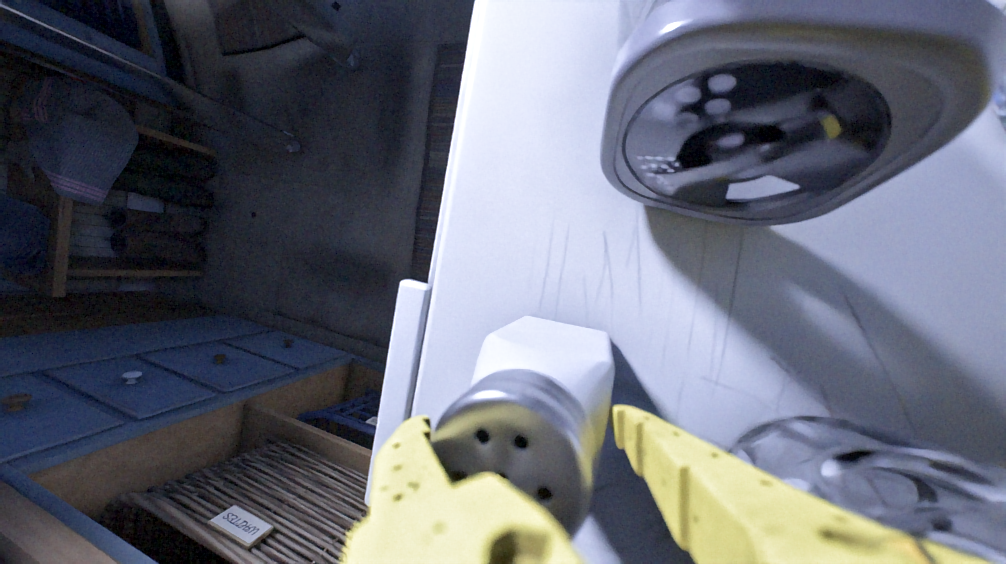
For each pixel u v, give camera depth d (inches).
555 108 6.33
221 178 60.14
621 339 6.09
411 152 48.75
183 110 38.17
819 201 4.16
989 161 4.63
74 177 44.74
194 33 33.87
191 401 29.14
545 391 3.02
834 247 5.15
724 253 5.58
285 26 38.60
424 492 2.19
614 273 6.10
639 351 6.01
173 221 59.32
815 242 5.22
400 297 7.43
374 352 51.57
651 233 5.90
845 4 2.41
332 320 53.76
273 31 38.18
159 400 28.37
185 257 59.63
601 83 6.07
